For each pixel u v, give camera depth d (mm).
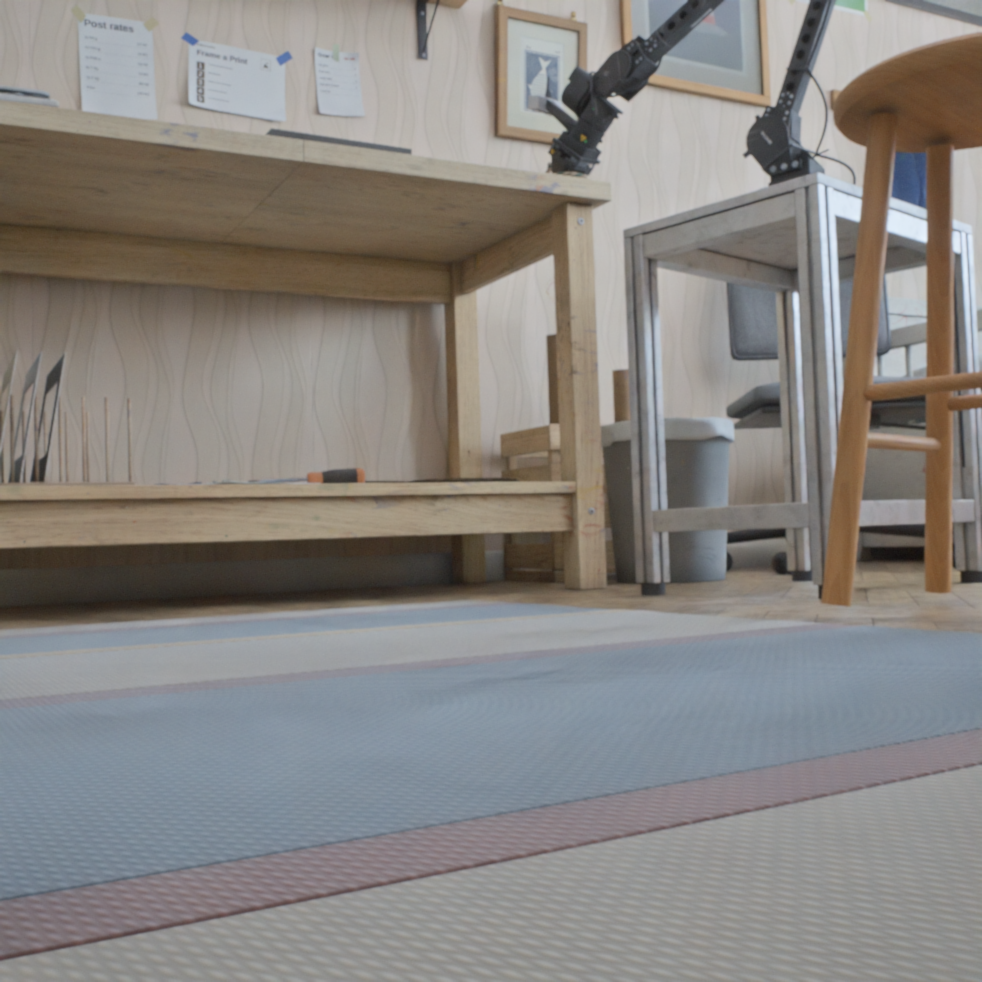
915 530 2462
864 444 1249
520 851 352
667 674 773
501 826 383
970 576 1873
